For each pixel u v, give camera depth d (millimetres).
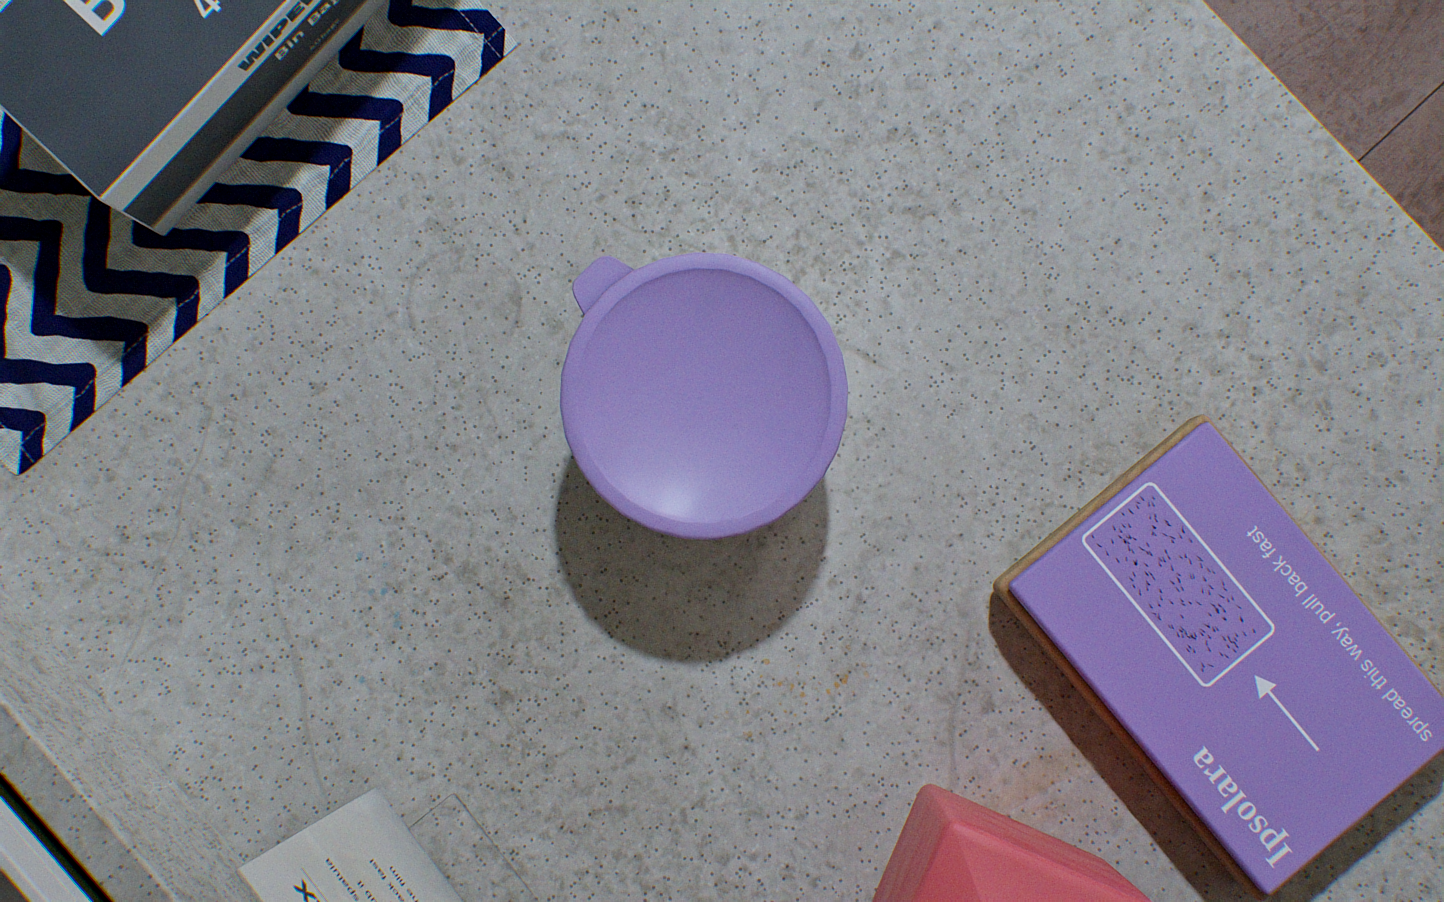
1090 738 776
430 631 785
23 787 696
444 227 796
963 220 790
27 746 697
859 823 776
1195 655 743
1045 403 785
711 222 793
